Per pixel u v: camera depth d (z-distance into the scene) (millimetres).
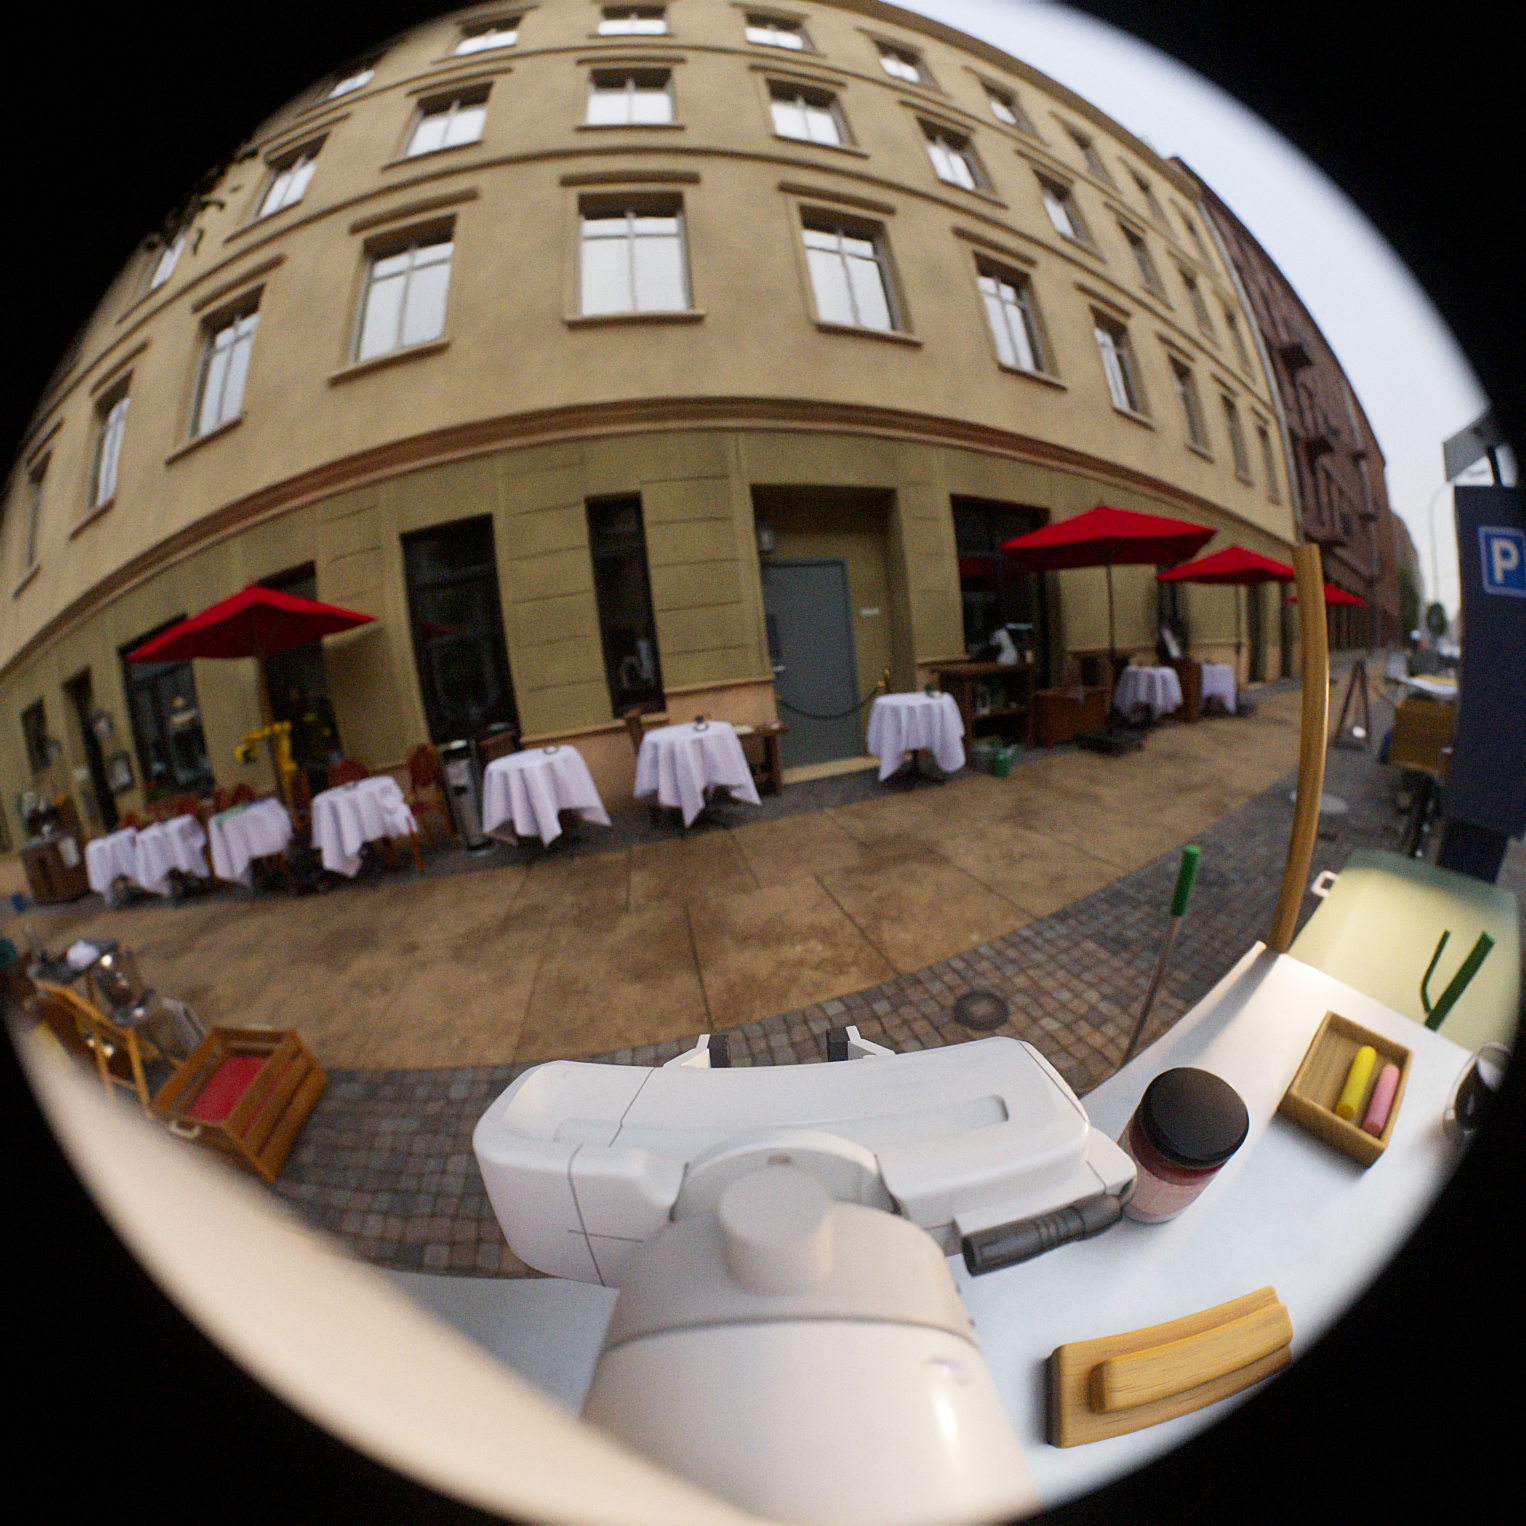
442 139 1784
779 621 4437
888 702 3479
